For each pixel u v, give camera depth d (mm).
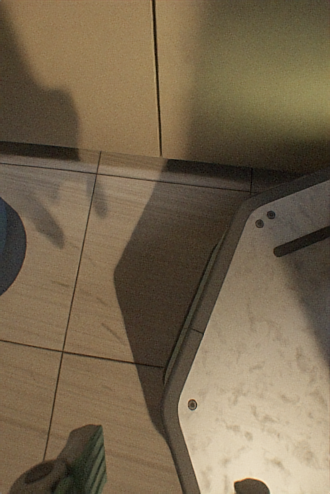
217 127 440
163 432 482
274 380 255
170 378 259
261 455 240
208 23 290
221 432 245
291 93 358
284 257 282
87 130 493
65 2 291
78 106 439
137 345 519
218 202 583
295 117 396
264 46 305
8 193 601
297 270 278
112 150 540
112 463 472
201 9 278
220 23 288
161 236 568
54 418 492
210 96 384
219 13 279
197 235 567
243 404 250
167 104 410
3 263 494
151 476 466
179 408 251
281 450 240
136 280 548
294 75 333
